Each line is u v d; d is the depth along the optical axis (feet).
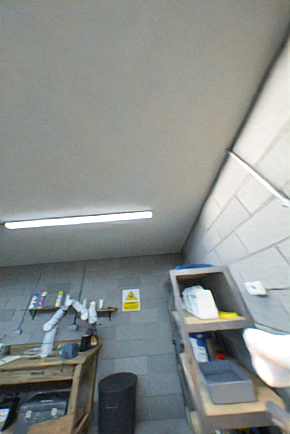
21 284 9.348
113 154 2.930
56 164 3.040
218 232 4.021
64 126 2.396
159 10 1.485
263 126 2.136
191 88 2.074
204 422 2.184
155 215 5.306
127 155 2.975
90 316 6.723
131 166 3.233
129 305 8.217
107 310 7.562
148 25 1.563
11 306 8.511
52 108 2.163
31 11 1.436
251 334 1.683
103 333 7.452
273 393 2.567
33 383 6.394
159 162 3.193
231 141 2.868
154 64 1.830
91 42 1.637
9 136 2.471
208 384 2.543
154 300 8.351
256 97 2.186
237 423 2.169
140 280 9.145
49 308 7.760
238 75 1.986
